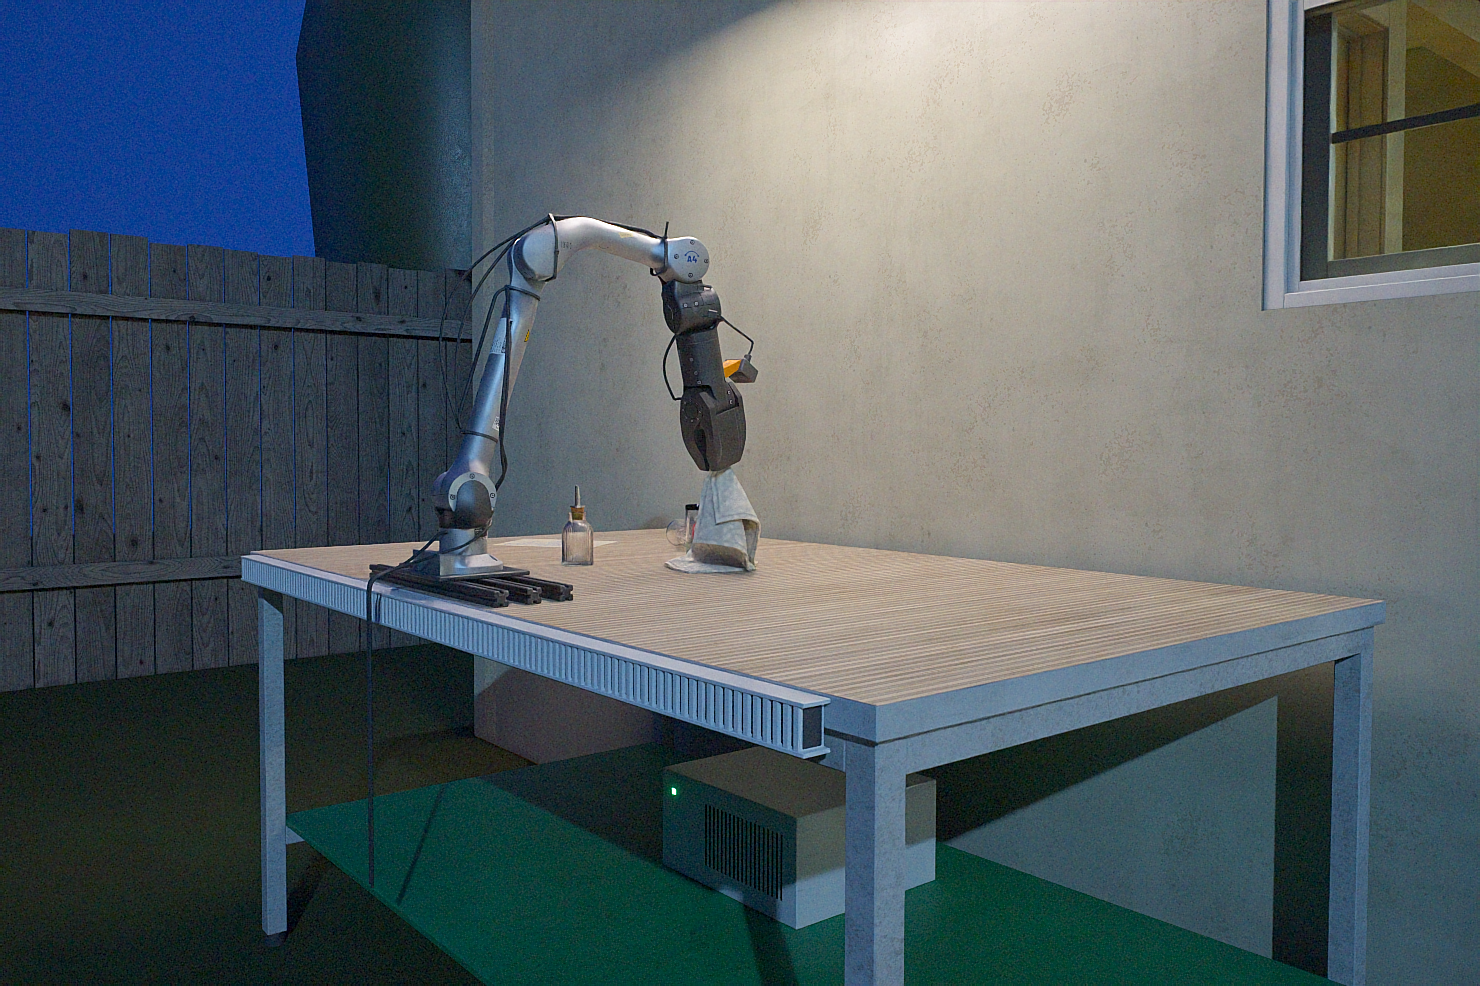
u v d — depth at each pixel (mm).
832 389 2330
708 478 1778
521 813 2162
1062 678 1028
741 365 1830
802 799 1726
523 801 2235
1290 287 1618
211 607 4973
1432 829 1475
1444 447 1456
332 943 2128
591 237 1621
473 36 3550
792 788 1781
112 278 4696
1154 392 1771
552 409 3214
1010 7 1967
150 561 4777
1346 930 1479
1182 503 1738
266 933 2111
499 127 3427
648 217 2828
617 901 1747
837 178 2307
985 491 2030
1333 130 1571
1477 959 1437
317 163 9627
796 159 2401
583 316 3075
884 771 898
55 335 4575
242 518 5047
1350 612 1408
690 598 1481
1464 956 1449
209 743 3733
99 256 4665
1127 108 1797
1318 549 1581
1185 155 1723
